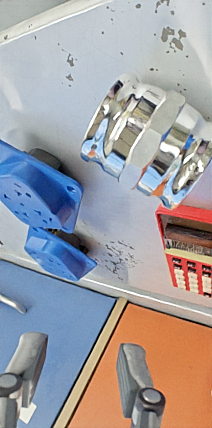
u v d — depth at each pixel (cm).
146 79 17.7
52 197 27.6
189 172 14.7
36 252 40.3
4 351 55.9
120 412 41.2
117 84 14.6
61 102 22.5
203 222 24.3
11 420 8.8
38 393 47.6
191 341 44.6
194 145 14.7
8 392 9.9
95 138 15.1
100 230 37.0
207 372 40.7
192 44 14.8
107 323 52.3
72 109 22.6
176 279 33.0
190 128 14.5
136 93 14.9
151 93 14.9
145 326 49.2
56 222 28.9
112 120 14.7
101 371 46.5
